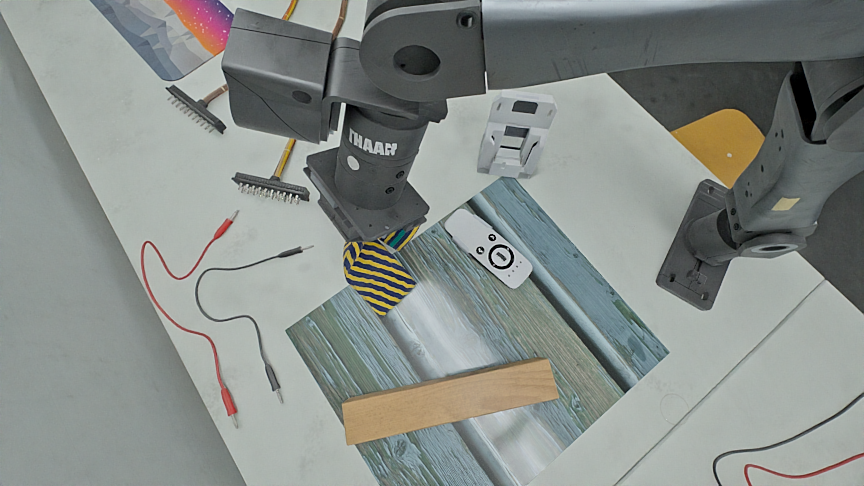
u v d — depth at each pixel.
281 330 0.470
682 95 1.655
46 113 0.619
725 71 1.696
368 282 0.446
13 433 0.280
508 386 0.411
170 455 0.398
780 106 0.252
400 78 0.186
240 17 0.203
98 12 0.622
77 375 0.359
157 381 0.451
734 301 0.485
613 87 0.584
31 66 0.589
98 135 0.552
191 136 0.553
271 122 0.229
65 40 0.605
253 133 0.555
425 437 0.432
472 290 0.484
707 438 0.437
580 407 0.443
